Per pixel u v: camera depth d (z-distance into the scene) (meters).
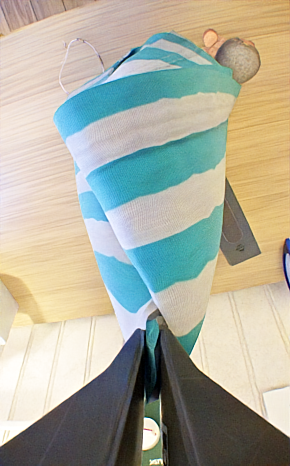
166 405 0.067
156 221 0.097
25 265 0.517
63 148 0.398
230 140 0.391
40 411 0.488
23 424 0.454
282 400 0.396
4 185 0.428
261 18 0.304
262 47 0.323
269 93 0.354
